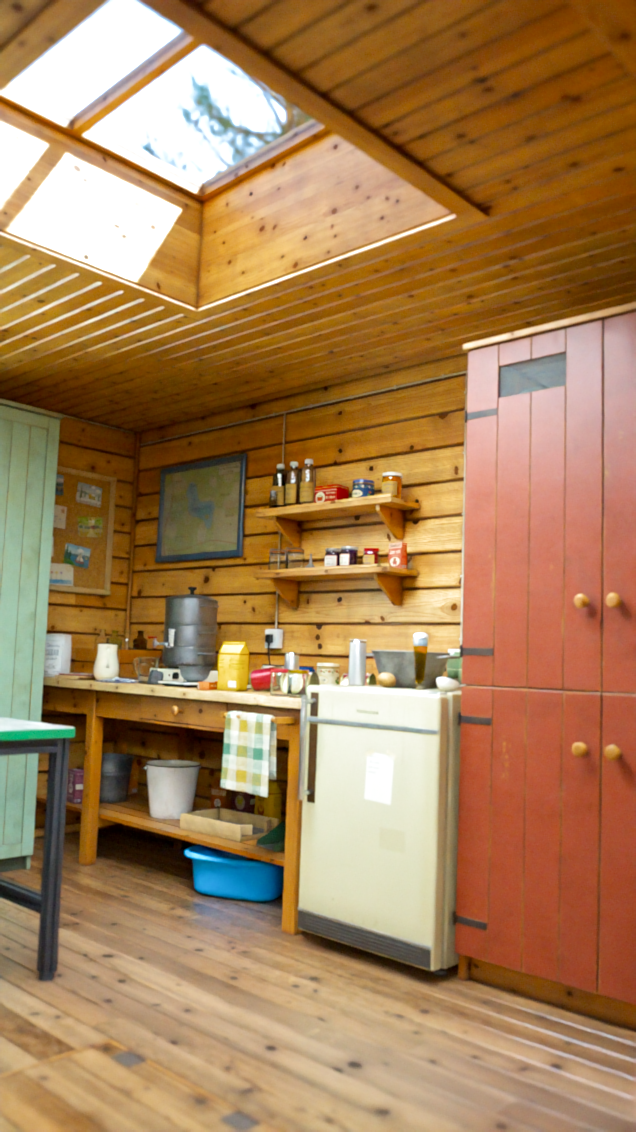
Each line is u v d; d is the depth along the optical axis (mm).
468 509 2747
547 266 2706
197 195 3107
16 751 2458
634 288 2832
